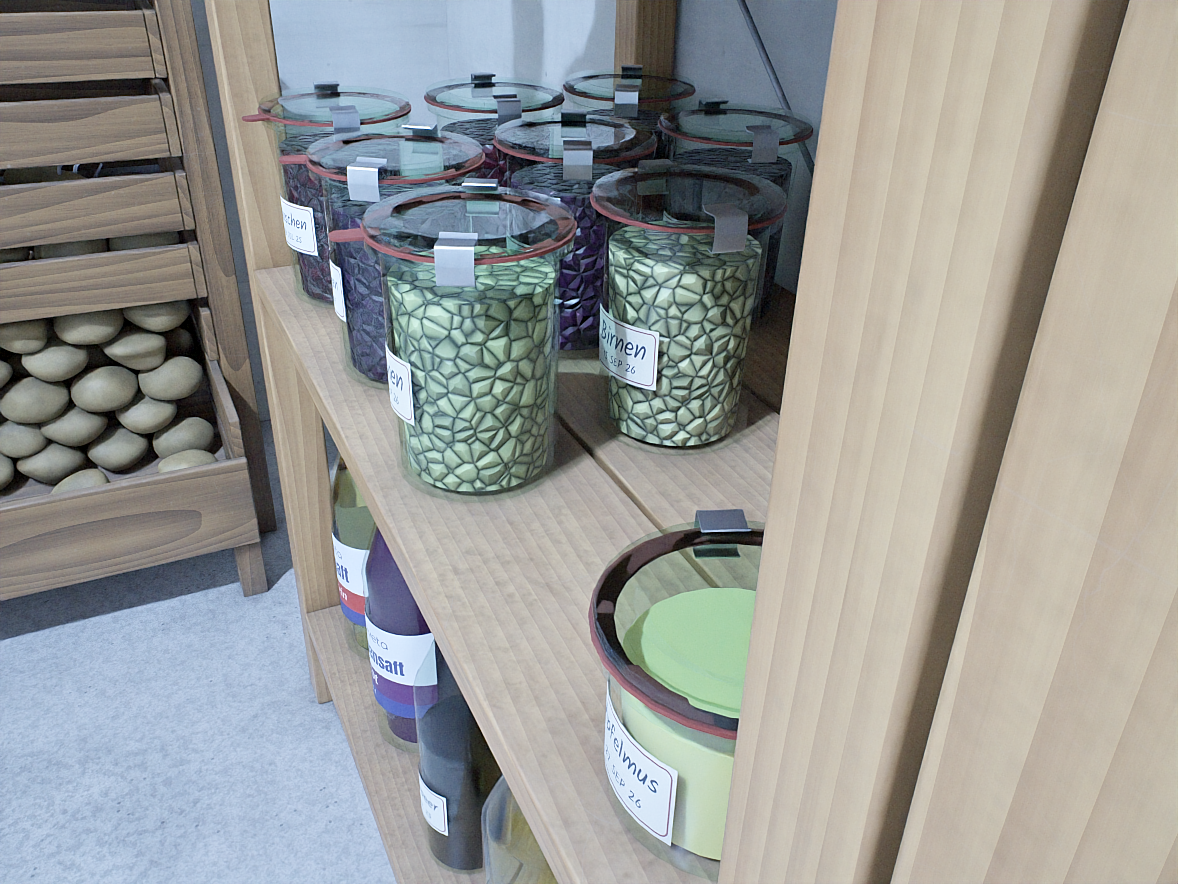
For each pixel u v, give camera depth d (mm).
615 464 586
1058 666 131
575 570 497
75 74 1030
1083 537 123
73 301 1128
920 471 147
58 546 1104
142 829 955
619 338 572
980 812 150
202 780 1006
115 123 1065
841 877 189
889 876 188
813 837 195
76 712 1082
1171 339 108
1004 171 123
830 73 148
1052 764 135
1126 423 114
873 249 147
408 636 803
